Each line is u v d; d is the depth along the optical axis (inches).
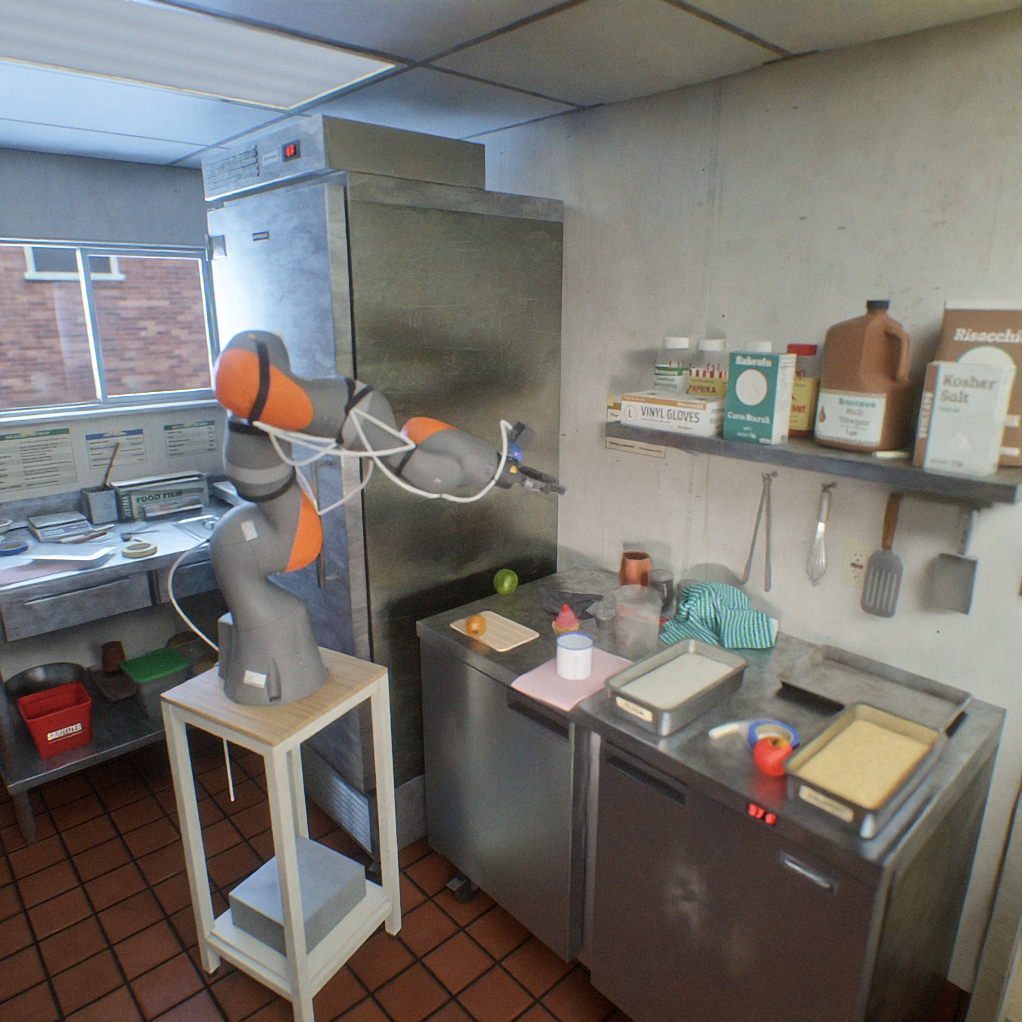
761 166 66.75
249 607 63.07
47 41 58.96
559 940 68.12
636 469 84.16
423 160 69.22
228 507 118.01
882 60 57.83
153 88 71.23
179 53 62.27
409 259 70.40
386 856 76.42
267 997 72.68
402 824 85.09
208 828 96.43
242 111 80.69
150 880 87.53
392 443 56.40
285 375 52.80
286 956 70.39
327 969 69.87
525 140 87.23
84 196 105.95
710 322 73.63
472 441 60.27
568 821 63.82
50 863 90.04
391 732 81.05
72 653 117.50
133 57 63.15
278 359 53.50
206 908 72.66
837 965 46.35
